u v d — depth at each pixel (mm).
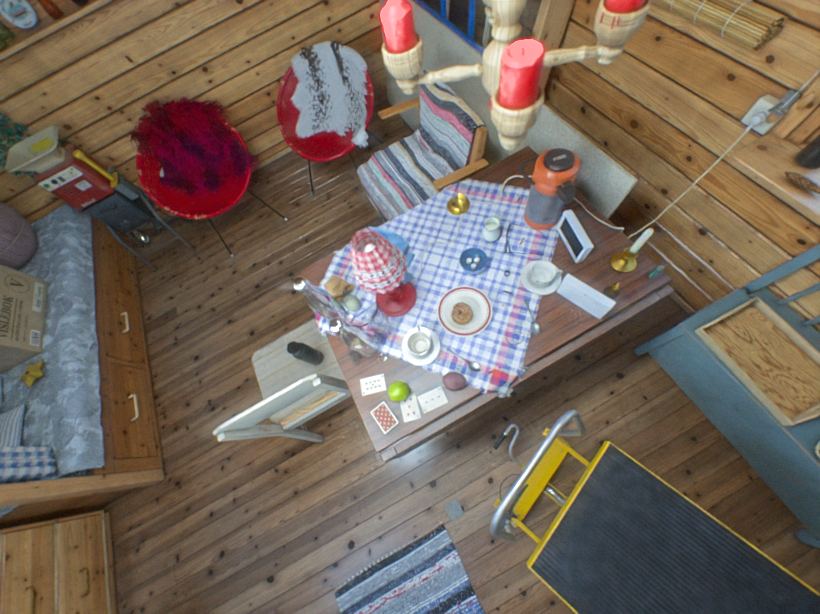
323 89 2207
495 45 647
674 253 1602
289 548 1624
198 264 2488
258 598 1563
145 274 2553
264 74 2262
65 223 2186
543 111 1373
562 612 1344
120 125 2106
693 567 864
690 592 847
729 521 1357
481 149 1484
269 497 1736
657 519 918
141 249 2674
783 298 1250
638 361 1662
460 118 1467
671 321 1706
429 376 1094
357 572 1532
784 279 1213
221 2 1874
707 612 826
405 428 1043
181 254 2564
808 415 1045
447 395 1059
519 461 1588
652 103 1323
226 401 2000
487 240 1235
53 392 1657
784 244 1155
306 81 2168
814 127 935
